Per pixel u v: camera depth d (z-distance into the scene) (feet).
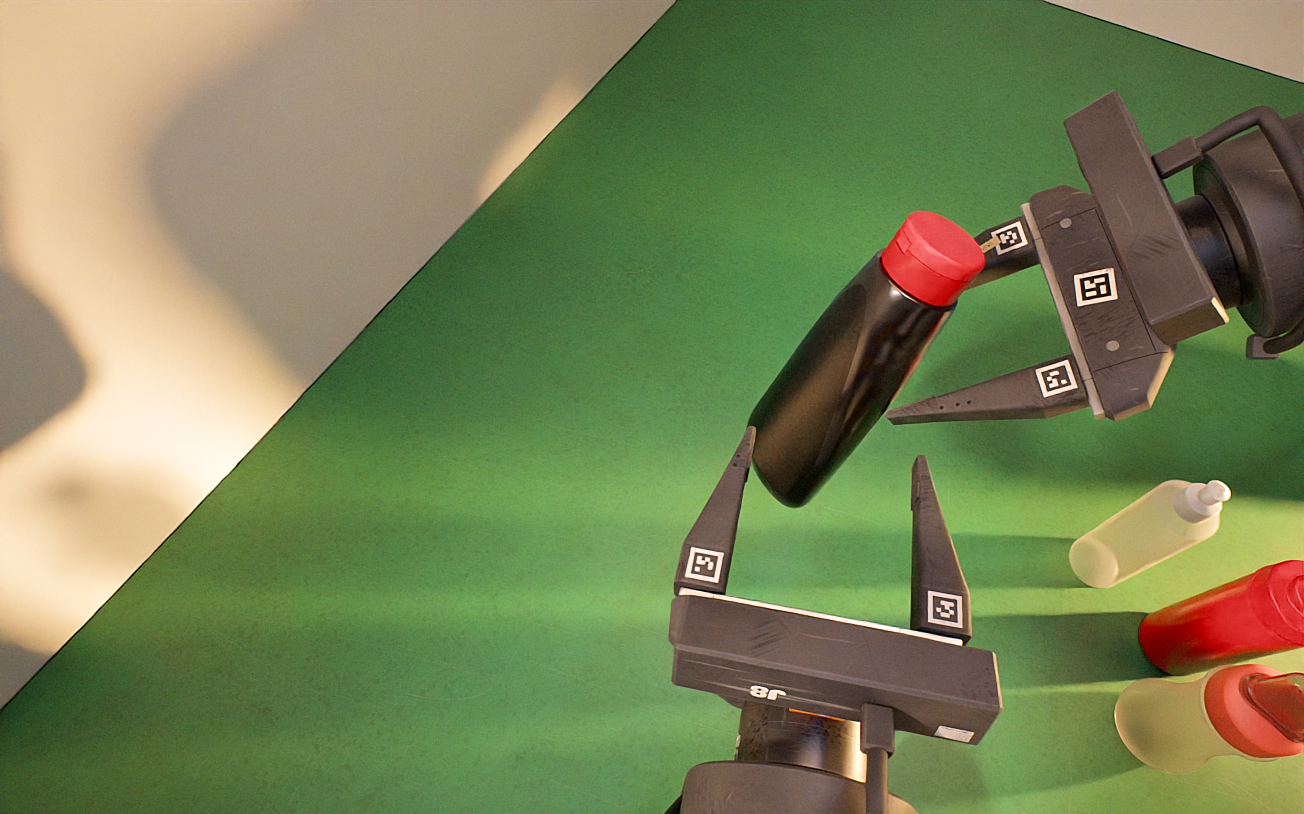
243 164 1.927
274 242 2.126
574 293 2.734
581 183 2.997
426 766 1.980
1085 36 3.511
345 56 2.054
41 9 1.416
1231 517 2.360
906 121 3.206
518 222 2.893
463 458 2.412
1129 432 2.500
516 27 2.636
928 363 2.617
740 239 2.871
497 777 1.971
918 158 3.100
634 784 1.969
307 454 2.408
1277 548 2.313
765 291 2.754
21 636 1.981
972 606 2.211
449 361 2.586
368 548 2.263
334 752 1.992
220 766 1.971
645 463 2.416
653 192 2.980
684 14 3.533
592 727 2.035
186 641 2.122
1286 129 1.031
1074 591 2.237
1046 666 2.132
